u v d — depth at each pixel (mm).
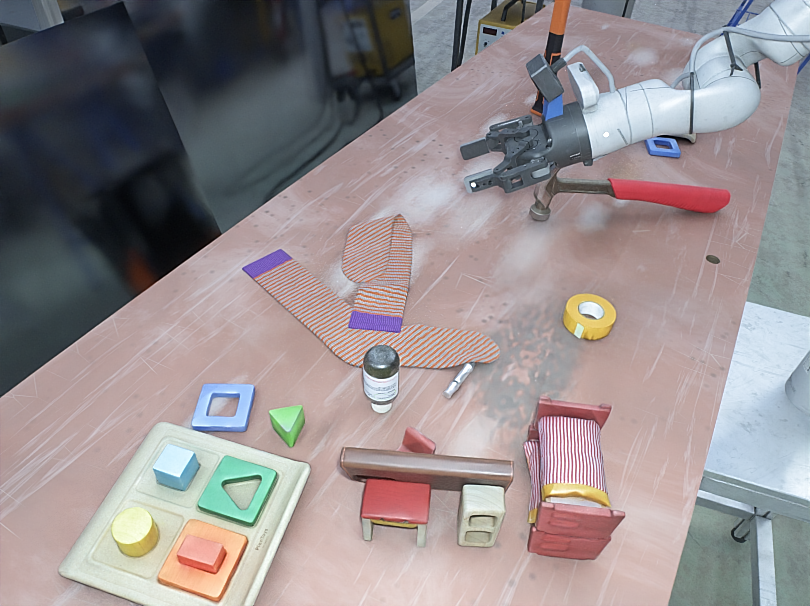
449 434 656
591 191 934
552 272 863
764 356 951
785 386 903
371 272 839
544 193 918
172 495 573
